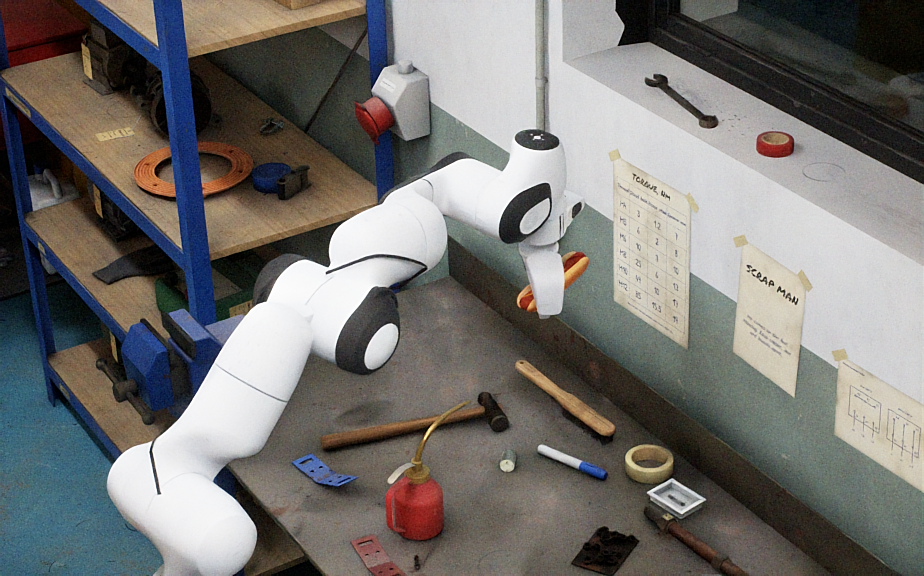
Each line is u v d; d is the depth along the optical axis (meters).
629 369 3.237
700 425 3.030
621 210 3.109
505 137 3.380
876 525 2.753
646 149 2.993
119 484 2.442
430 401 3.275
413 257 2.521
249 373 2.380
